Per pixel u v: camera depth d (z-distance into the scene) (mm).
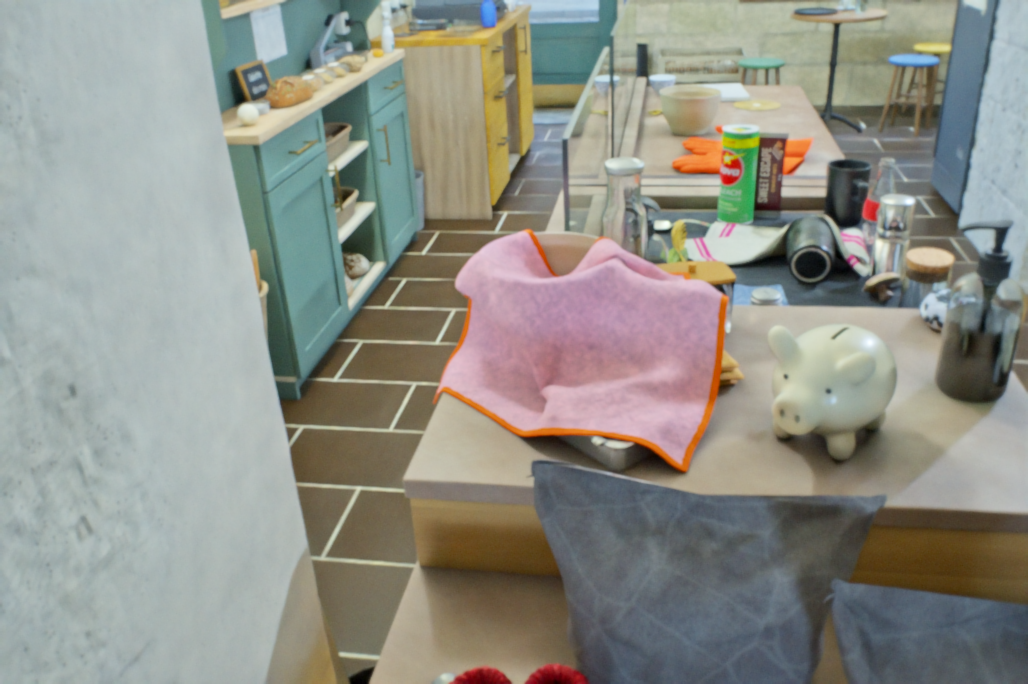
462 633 781
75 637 487
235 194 652
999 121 3693
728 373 925
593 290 926
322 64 3489
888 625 534
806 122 2385
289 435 2777
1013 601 771
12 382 439
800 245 1395
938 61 5496
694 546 643
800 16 5513
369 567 2207
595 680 682
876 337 803
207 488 624
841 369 758
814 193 1742
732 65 6081
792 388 774
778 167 1660
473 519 824
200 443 612
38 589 457
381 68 3623
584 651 681
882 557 772
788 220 1693
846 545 617
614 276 933
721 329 875
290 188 2811
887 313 1065
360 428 2797
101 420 508
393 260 4055
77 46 473
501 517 818
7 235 431
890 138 5620
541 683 632
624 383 877
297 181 2862
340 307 3284
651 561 638
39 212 450
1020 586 763
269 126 2649
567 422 826
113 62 504
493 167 4458
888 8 6176
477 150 4389
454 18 4488
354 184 3686
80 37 475
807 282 1416
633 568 638
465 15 4473
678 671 650
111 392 515
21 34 432
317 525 2366
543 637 772
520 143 5312
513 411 899
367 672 1554
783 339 789
